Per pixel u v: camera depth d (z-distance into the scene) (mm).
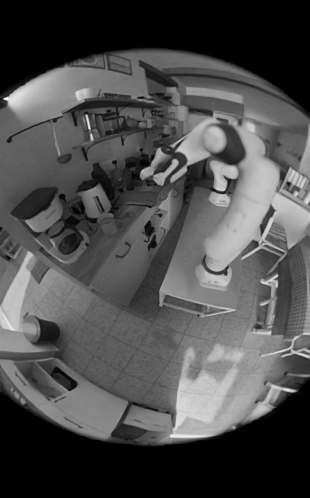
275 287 1039
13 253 1724
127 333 1084
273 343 725
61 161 474
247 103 946
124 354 948
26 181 410
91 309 1241
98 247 600
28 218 294
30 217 315
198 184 2531
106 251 584
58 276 1495
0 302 1139
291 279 662
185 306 1208
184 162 380
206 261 559
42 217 339
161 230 1668
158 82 687
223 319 1069
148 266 1324
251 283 1241
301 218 813
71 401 272
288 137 1514
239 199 266
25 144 282
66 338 1021
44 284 1427
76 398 337
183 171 543
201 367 792
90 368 824
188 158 365
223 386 573
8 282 1350
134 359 913
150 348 980
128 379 765
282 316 580
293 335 337
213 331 1012
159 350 962
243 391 428
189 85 898
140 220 784
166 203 1335
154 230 1210
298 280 560
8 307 1161
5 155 222
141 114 826
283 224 1050
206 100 1088
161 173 501
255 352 742
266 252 1449
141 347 991
